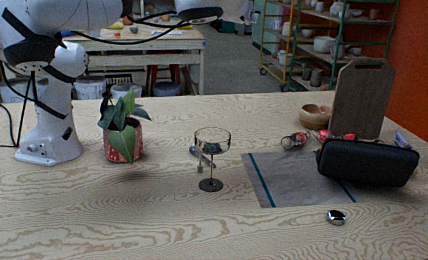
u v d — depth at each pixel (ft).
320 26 14.439
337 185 3.578
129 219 2.991
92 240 2.742
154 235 2.824
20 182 3.420
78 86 11.047
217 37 27.445
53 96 3.522
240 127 4.808
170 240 2.780
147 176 3.612
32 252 2.596
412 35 10.380
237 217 3.069
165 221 2.986
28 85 3.499
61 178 3.515
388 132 4.838
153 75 13.352
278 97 5.995
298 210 3.187
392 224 3.043
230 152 4.147
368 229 2.975
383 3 11.525
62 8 2.223
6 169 3.623
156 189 3.409
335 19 10.932
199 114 5.177
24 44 2.328
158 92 11.756
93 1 2.283
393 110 11.427
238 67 19.328
